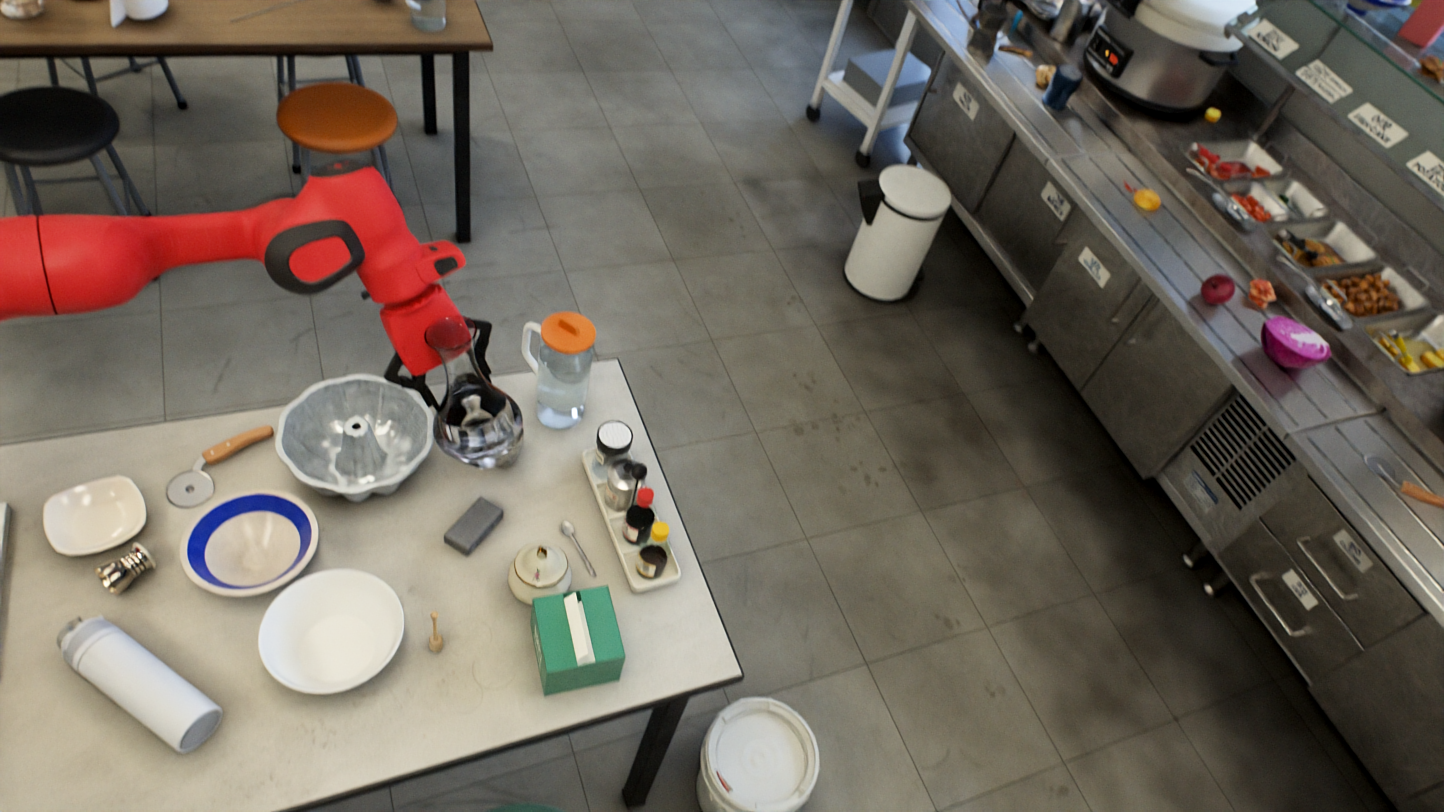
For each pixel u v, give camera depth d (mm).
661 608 1622
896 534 2786
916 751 2367
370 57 3732
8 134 2398
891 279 3359
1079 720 2522
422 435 1667
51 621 1395
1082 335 3091
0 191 2888
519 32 4079
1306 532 2500
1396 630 2322
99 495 1519
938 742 2395
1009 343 3455
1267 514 2599
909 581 2690
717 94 4103
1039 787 2376
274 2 2518
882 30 4820
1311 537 2489
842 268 3524
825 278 3466
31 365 2527
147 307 2729
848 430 3009
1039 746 2448
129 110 3241
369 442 1611
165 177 3075
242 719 1365
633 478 1669
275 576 1467
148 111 3258
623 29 4281
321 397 1652
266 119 3363
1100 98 2916
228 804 1293
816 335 3260
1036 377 3368
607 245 3324
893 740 2372
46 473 1540
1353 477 2101
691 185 3649
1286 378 2280
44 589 1422
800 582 2609
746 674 2400
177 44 2319
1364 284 2553
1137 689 2623
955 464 3015
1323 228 2724
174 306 2752
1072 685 2586
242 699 1383
